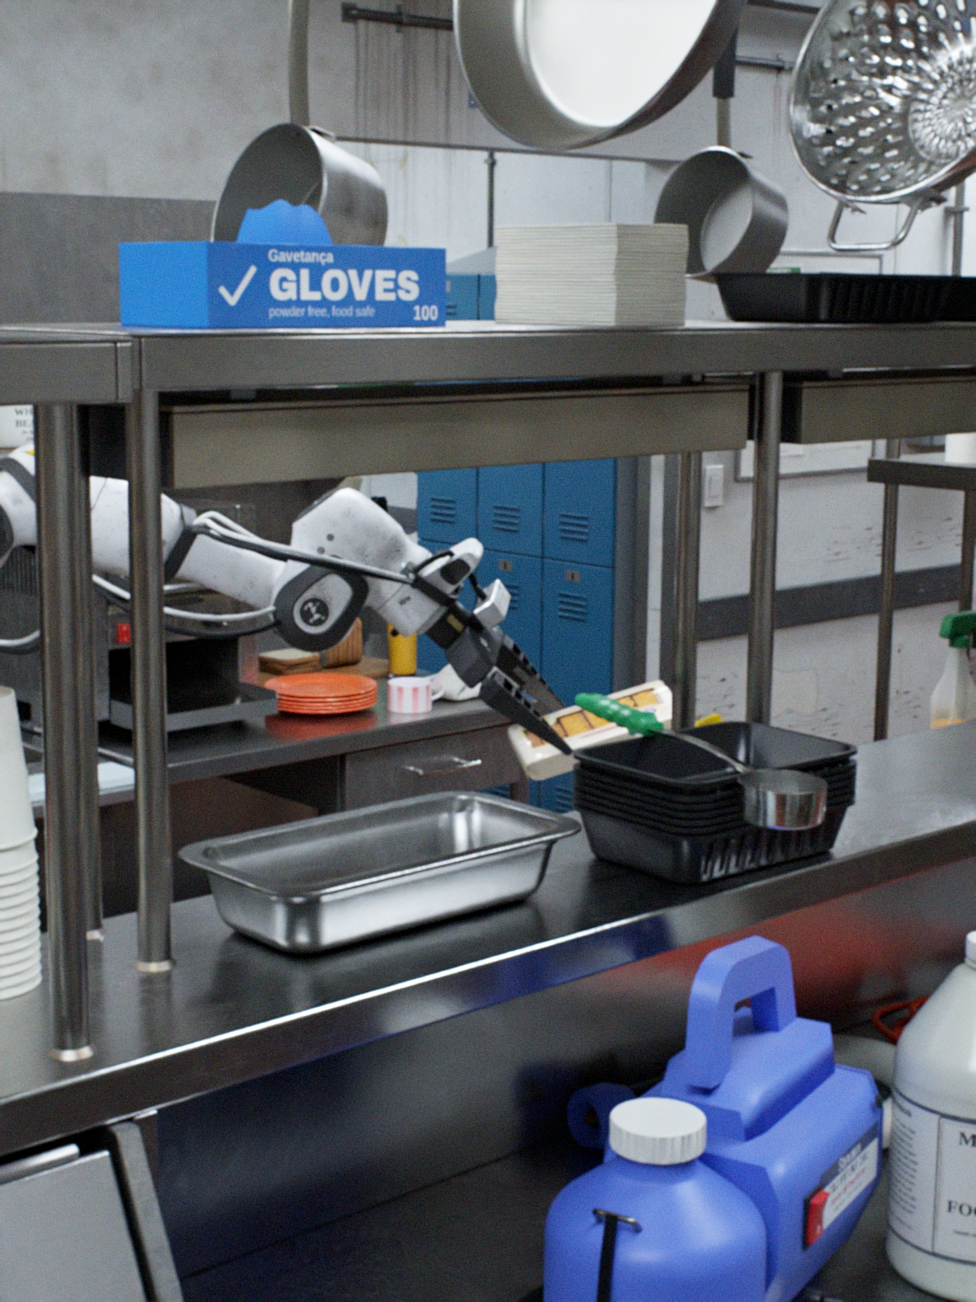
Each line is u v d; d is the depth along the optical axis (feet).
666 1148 4.870
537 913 5.506
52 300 14.025
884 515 11.599
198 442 4.905
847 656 20.655
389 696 13.498
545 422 5.673
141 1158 4.397
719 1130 5.178
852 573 20.523
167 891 5.019
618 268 5.848
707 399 6.111
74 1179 4.310
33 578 12.905
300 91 6.269
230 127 14.825
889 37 5.832
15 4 13.557
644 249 5.905
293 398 5.157
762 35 18.532
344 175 6.153
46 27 13.732
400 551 7.237
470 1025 6.327
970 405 7.024
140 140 14.337
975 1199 5.501
